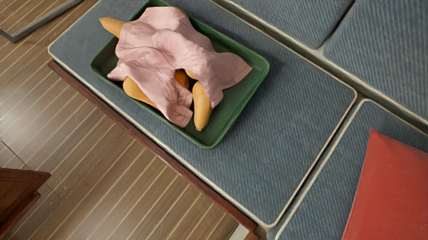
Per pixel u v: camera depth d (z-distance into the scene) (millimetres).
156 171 988
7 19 1216
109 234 918
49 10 1231
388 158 458
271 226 506
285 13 562
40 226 927
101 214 939
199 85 522
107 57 605
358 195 468
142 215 938
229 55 579
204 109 528
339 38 524
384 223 413
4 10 1233
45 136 1033
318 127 564
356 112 579
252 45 630
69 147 1018
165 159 618
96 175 984
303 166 537
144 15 602
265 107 579
